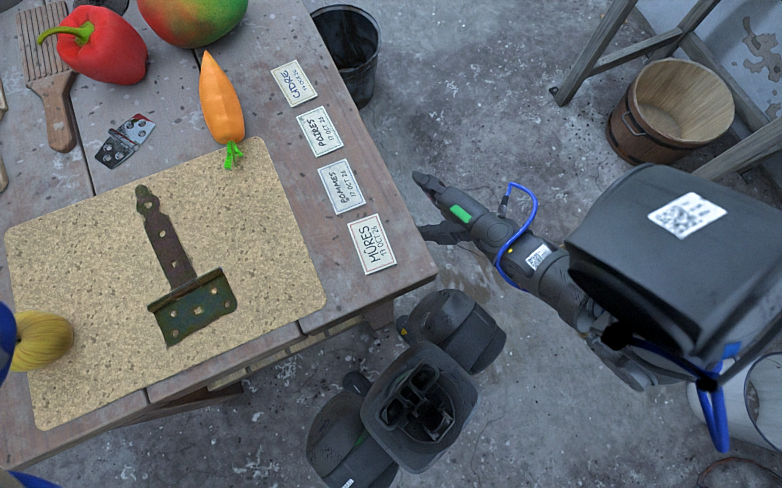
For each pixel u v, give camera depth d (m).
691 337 0.148
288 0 0.528
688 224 0.150
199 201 0.438
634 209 0.162
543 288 0.401
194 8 0.439
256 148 0.459
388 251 0.424
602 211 0.167
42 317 0.364
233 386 1.115
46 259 0.417
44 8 0.510
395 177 1.390
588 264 0.167
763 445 0.978
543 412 1.169
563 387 1.190
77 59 0.428
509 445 1.141
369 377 1.192
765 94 1.316
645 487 1.114
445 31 1.584
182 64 0.496
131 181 0.448
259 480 1.108
